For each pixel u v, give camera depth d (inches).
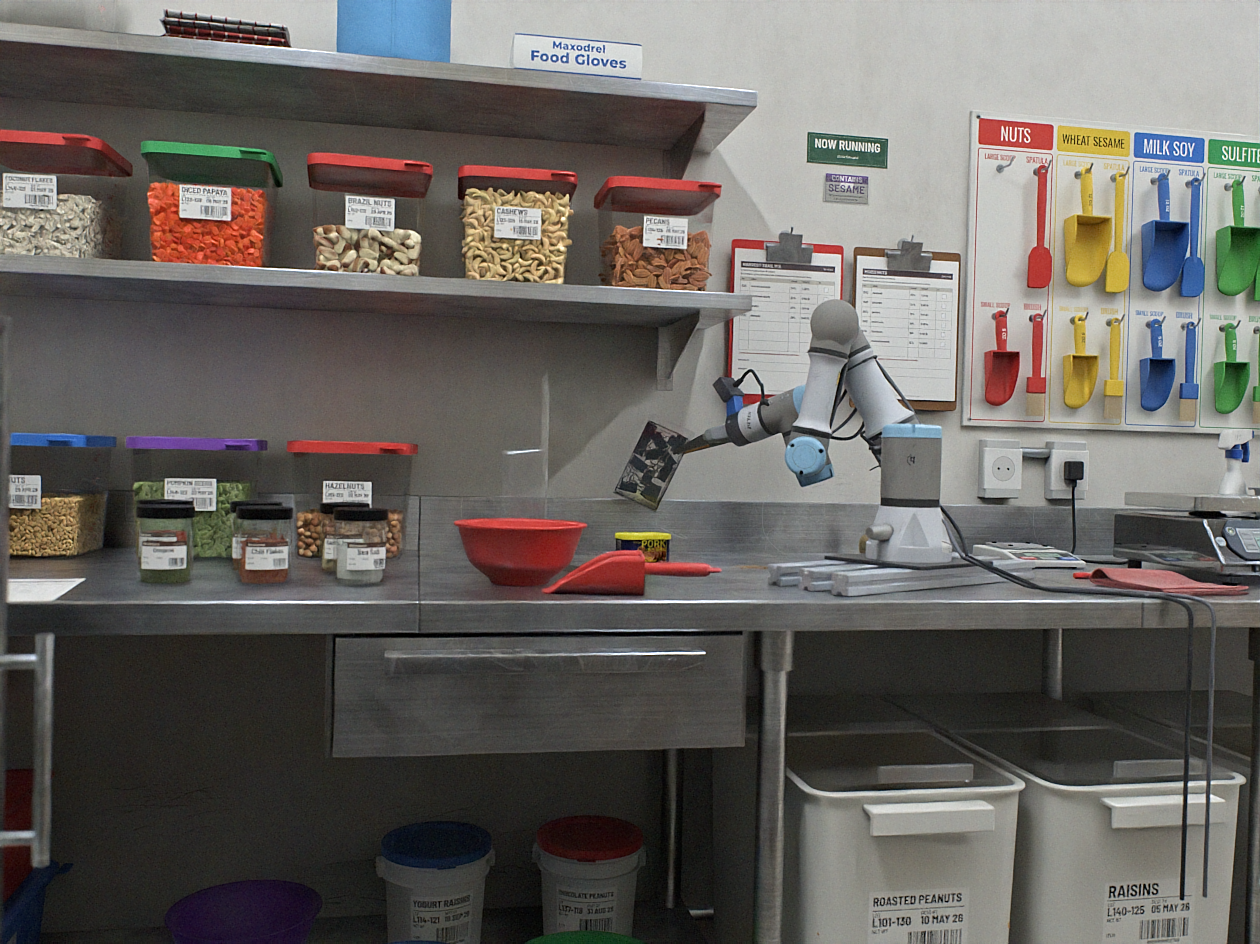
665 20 83.15
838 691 86.85
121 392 76.31
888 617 58.07
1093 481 90.78
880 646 87.46
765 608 56.76
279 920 72.74
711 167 84.06
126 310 76.27
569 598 55.64
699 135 74.96
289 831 79.04
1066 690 90.67
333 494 70.21
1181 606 61.41
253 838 78.57
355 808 79.89
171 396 76.94
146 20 76.15
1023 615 59.57
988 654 89.27
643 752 83.92
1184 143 91.28
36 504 66.81
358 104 74.06
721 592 59.60
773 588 61.98
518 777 82.13
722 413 84.60
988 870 61.20
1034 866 63.35
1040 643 90.14
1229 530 70.50
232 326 77.63
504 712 54.76
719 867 77.79
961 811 59.22
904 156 87.04
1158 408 90.61
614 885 71.86
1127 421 90.77
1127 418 90.76
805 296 84.67
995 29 88.32
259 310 77.95
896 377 86.23
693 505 83.45
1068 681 90.69
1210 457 92.83
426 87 70.20
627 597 56.58
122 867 76.92
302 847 79.23
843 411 86.48
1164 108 91.36
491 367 81.15
